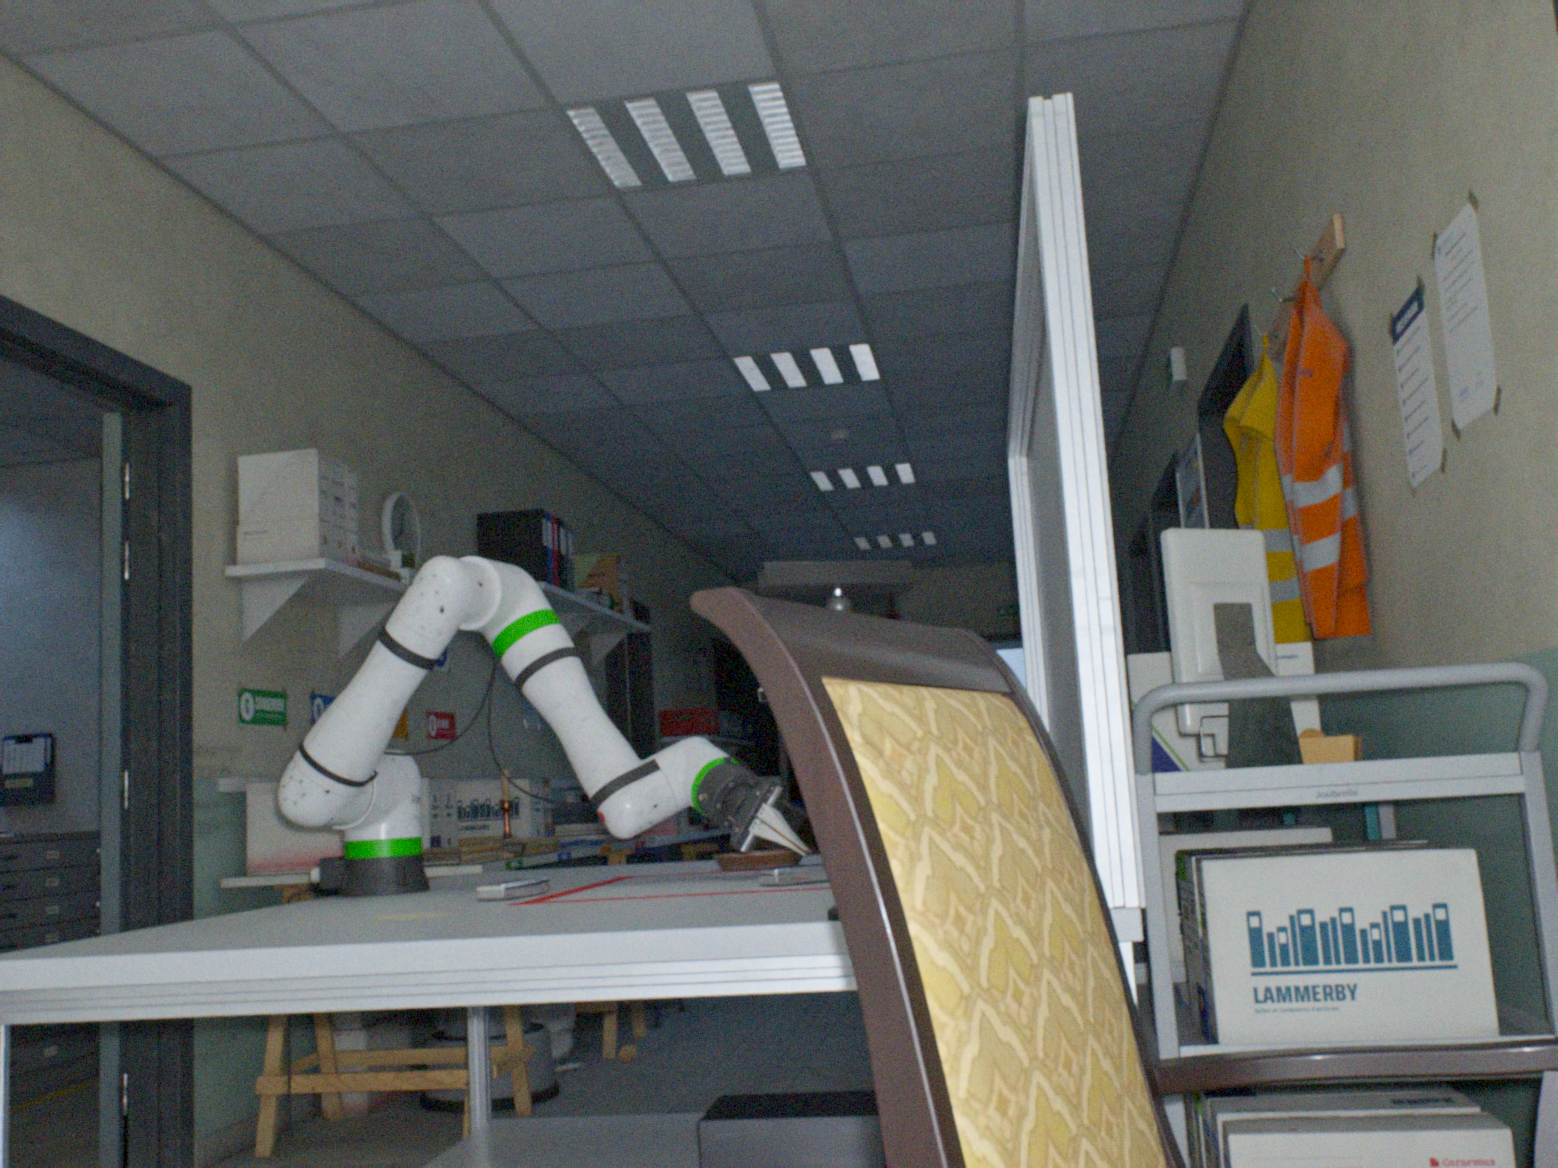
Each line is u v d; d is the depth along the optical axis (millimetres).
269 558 4367
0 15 3378
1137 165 4575
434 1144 4150
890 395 7076
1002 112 4161
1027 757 1313
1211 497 4963
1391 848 2007
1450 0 2177
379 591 4822
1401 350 2575
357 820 2615
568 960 1590
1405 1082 2193
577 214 4705
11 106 3564
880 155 4396
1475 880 1928
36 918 5346
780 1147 2448
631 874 2865
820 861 2950
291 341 4911
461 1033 4670
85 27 3450
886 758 1079
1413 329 2493
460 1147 3028
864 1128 2434
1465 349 2233
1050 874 1219
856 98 4025
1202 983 2109
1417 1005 1920
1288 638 3409
